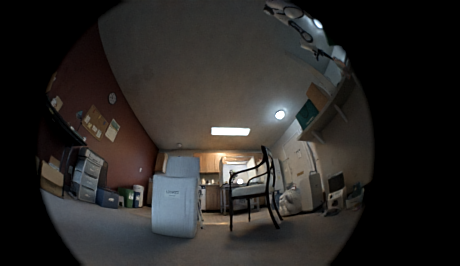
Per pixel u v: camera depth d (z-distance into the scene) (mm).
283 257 207
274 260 216
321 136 722
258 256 301
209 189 3178
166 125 3131
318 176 789
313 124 683
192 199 839
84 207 484
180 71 1681
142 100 2212
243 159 3954
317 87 532
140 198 2321
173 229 709
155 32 872
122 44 849
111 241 268
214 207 2913
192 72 1718
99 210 688
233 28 884
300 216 711
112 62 1100
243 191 990
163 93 2118
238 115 2757
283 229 568
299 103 2038
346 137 354
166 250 407
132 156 2590
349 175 285
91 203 763
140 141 3020
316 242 158
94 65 731
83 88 721
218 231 906
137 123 2784
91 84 875
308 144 2147
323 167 699
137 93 2001
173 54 1342
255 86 1913
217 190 3162
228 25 843
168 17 653
